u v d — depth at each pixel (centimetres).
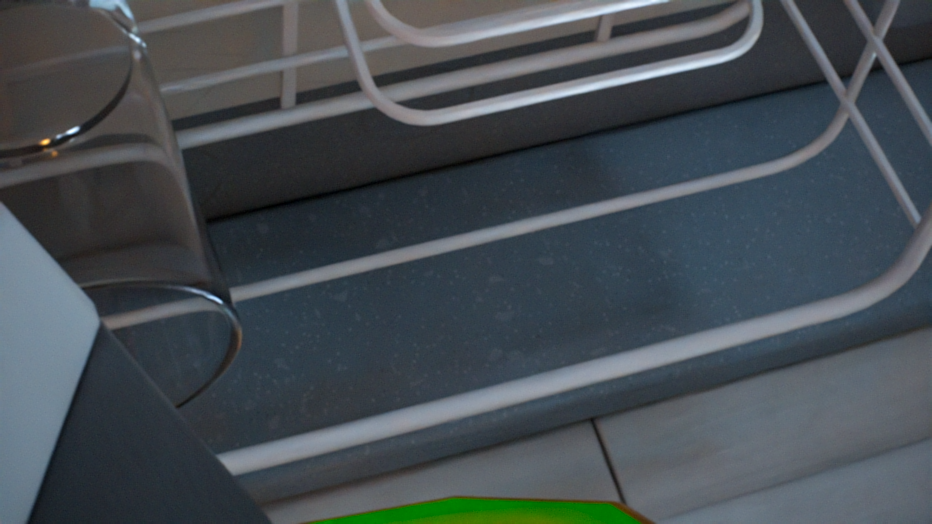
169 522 5.4
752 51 64.7
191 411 58.8
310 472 58.2
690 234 63.8
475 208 63.7
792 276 63.3
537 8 53.2
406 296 61.6
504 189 64.2
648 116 66.3
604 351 61.1
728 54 43.6
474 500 8.7
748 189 65.0
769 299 62.7
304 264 62.0
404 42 52.3
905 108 67.5
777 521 59.0
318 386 59.6
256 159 60.6
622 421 62.2
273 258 62.0
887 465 60.4
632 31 61.1
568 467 61.3
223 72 51.1
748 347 61.7
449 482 60.7
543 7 53.2
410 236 62.9
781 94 67.4
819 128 66.7
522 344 61.0
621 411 62.4
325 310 61.1
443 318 61.3
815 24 64.4
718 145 65.9
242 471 48.5
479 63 59.9
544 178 64.5
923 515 59.5
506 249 62.9
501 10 56.7
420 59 57.6
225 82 51.3
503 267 62.5
